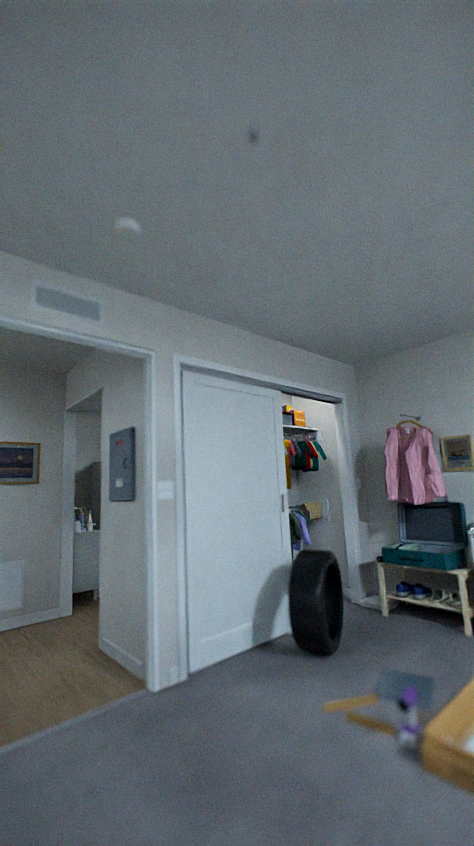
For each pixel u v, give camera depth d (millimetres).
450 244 2095
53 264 2117
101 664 2537
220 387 2848
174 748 1668
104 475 2992
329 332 3214
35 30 1059
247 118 1336
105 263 2129
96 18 1038
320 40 1112
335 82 1230
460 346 3349
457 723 1701
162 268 2200
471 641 2644
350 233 1967
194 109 1296
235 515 2766
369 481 3925
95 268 2171
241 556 2745
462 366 3325
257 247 2047
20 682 2336
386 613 3217
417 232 1982
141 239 1942
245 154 1478
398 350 3719
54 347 3275
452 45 1140
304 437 4081
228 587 2628
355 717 1788
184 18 1047
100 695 2141
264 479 3018
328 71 1196
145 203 1704
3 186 1578
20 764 1609
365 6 1038
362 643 2690
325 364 3799
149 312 2517
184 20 1051
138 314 2459
